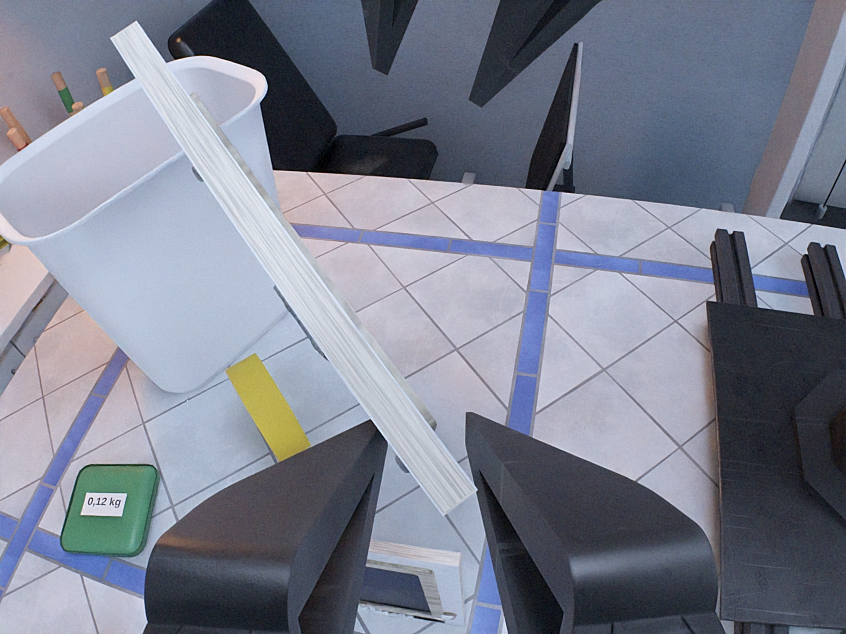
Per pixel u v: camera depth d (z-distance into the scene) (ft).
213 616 0.218
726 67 5.132
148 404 2.326
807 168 4.534
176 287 1.925
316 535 0.261
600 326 2.376
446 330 2.434
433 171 7.179
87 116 1.889
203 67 2.026
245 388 1.862
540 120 6.220
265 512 0.267
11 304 2.769
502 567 0.352
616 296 2.469
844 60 3.269
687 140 5.892
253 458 2.133
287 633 0.218
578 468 0.316
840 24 3.104
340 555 0.362
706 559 0.219
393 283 2.629
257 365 1.919
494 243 2.735
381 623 1.726
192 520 0.253
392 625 1.720
